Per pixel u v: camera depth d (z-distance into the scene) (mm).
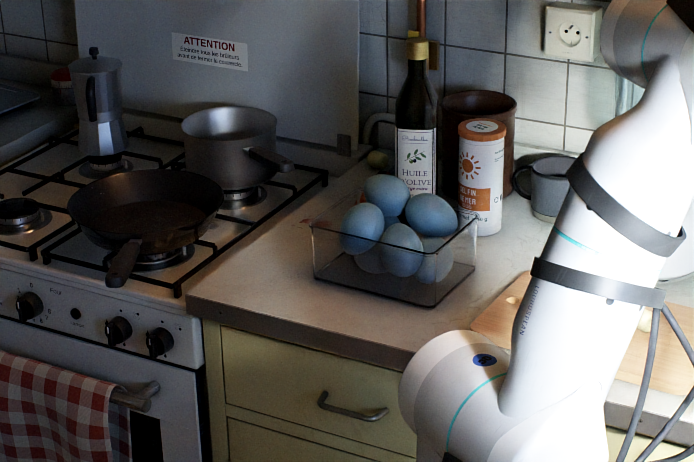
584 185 1176
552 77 2183
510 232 2062
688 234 1879
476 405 1243
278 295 1894
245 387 1970
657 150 1146
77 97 2333
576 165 1197
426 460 1316
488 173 2005
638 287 1176
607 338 1187
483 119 2033
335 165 2356
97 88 2309
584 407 1195
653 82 1165
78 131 2520
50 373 2040
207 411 2061
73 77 2315
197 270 2007
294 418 1947
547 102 2205
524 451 1183
